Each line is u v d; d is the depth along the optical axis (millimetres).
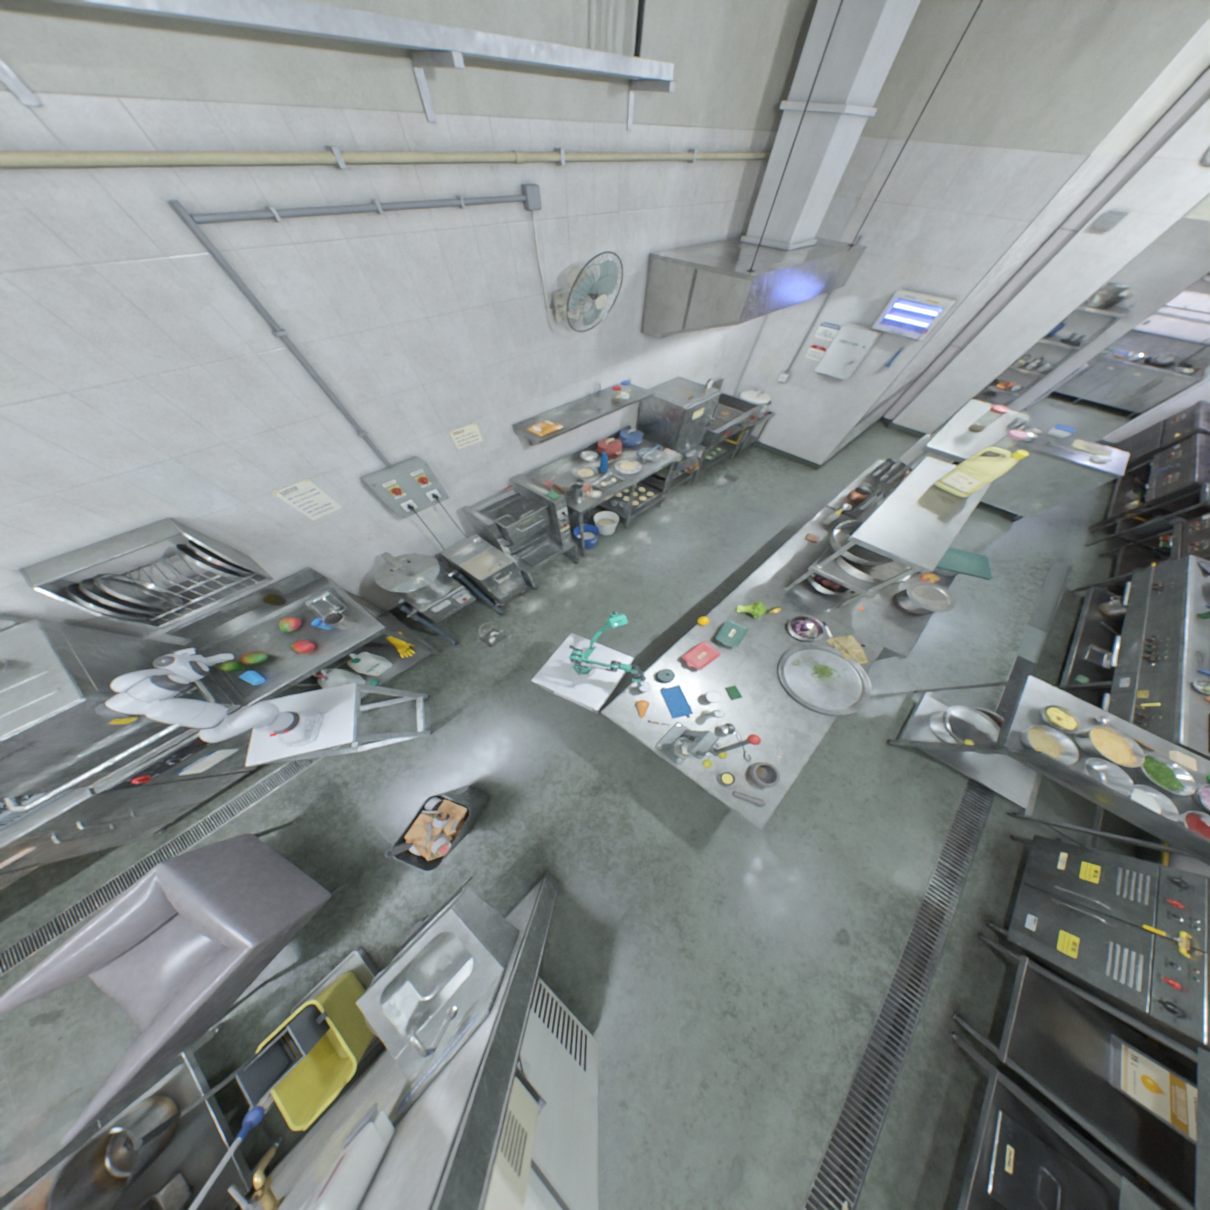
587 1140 1219
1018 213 2287
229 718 1347
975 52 1979
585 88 1373
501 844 2100
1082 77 1870
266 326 1261
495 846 2093
